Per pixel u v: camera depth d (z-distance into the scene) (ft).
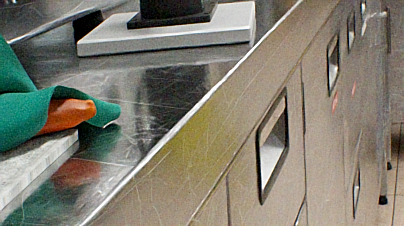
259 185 2.425
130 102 1.657
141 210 1.251
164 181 1.362
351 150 5.406
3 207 1.128
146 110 1.579
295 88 3.131
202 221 1.815
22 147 1.357
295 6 2.779
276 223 2.700
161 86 1.771
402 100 10.920
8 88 1.373
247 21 2.247
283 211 2.833
